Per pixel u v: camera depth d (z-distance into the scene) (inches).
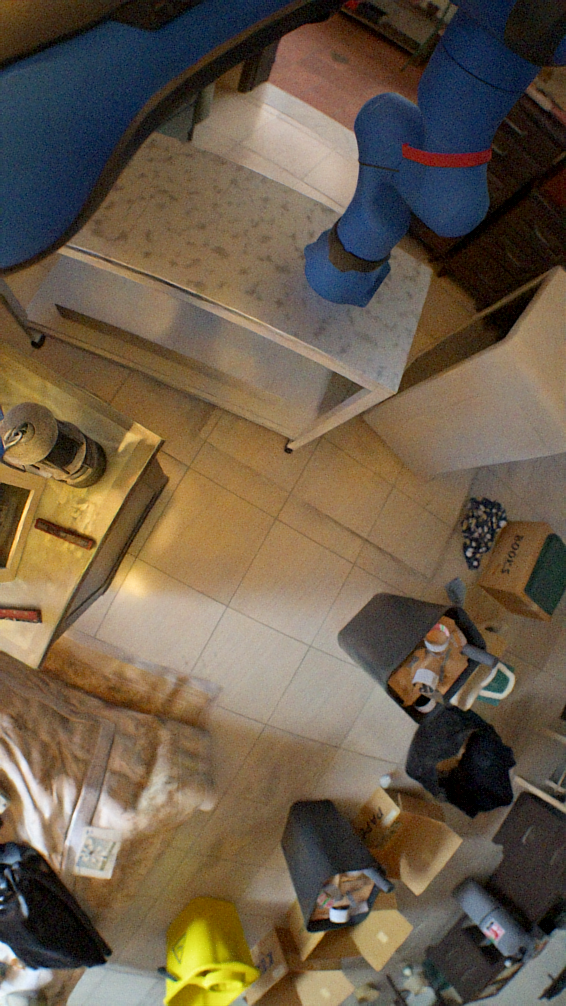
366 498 64.70
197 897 52.09
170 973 38.47
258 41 3.19
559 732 82.87
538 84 32.27
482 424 43.60
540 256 54.08
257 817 56.80
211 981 34.83
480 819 73.84
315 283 27.61
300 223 28.08
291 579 60.19
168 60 2.82
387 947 47.72
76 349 50.43
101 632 50.79
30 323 41.21
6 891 22.81
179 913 50.62
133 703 51.49
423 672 44.78
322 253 25.51
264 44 3.33
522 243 53.58
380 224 20.21
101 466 23.35
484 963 55.52
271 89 61.47
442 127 12.02
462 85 9.58
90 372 51.15
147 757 41.58
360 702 63.51
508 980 52.65
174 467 55.03
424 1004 62.97
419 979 59.26
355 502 64.03
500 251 57.84
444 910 71.23
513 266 59.04
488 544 68.99
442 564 69.52
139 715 48.76
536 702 79.03
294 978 53.02
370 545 64.72
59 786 30.50
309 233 28.30
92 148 3.23
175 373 47.00
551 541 63.81
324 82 66.30
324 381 53.51
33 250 3.91
